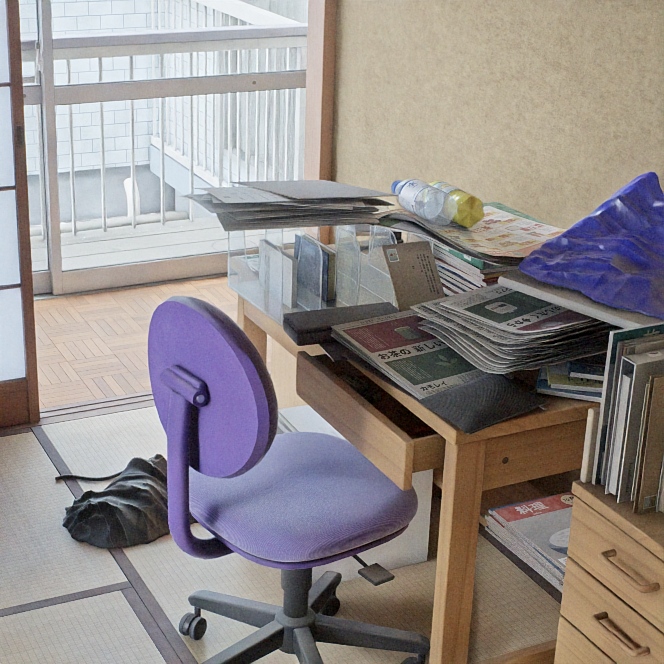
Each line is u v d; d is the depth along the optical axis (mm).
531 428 2263
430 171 3368
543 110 2900
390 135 3526
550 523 2799
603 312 2314
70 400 3891
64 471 3487
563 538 2743
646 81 2584
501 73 3024
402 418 2442
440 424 2227
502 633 2875
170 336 2343
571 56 2784
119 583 3005
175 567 3076
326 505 2438
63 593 2960
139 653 2763
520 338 2308
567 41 2789
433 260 2680
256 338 3020
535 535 2751
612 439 2177
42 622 2853
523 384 2358
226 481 2509
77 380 4024
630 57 2616
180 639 2814
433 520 3318
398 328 2474
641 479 2136
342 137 3777
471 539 2303
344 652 2793
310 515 2401
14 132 3433
